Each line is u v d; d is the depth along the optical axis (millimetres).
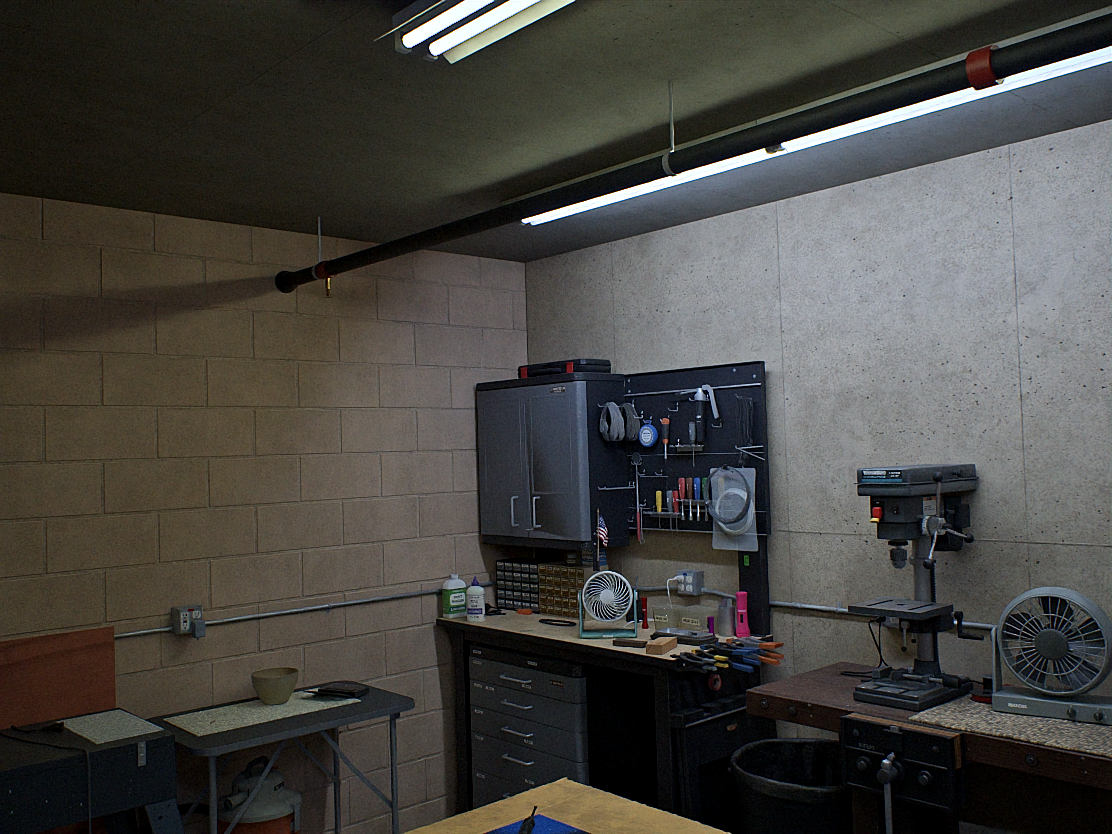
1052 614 2950
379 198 3852
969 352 3494
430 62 2531
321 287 4447
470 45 2275
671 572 4503
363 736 4479
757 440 4060
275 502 4251
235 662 4100
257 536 4192
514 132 3106
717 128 3128
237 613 4116
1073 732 2805
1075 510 3234
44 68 2494
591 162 3456
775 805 3354
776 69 2650
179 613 3892
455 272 4947
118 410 3838
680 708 3745
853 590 3826
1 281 3589
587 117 2987
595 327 4866
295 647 4285
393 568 4626
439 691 4764
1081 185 3223
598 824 2407
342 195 3791
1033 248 3334
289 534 4287
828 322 3910
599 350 4846
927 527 3217
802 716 3268
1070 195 3248
